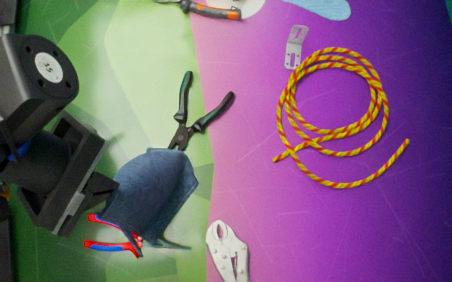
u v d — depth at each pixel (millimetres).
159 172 648
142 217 610
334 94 817
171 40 837
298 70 807
